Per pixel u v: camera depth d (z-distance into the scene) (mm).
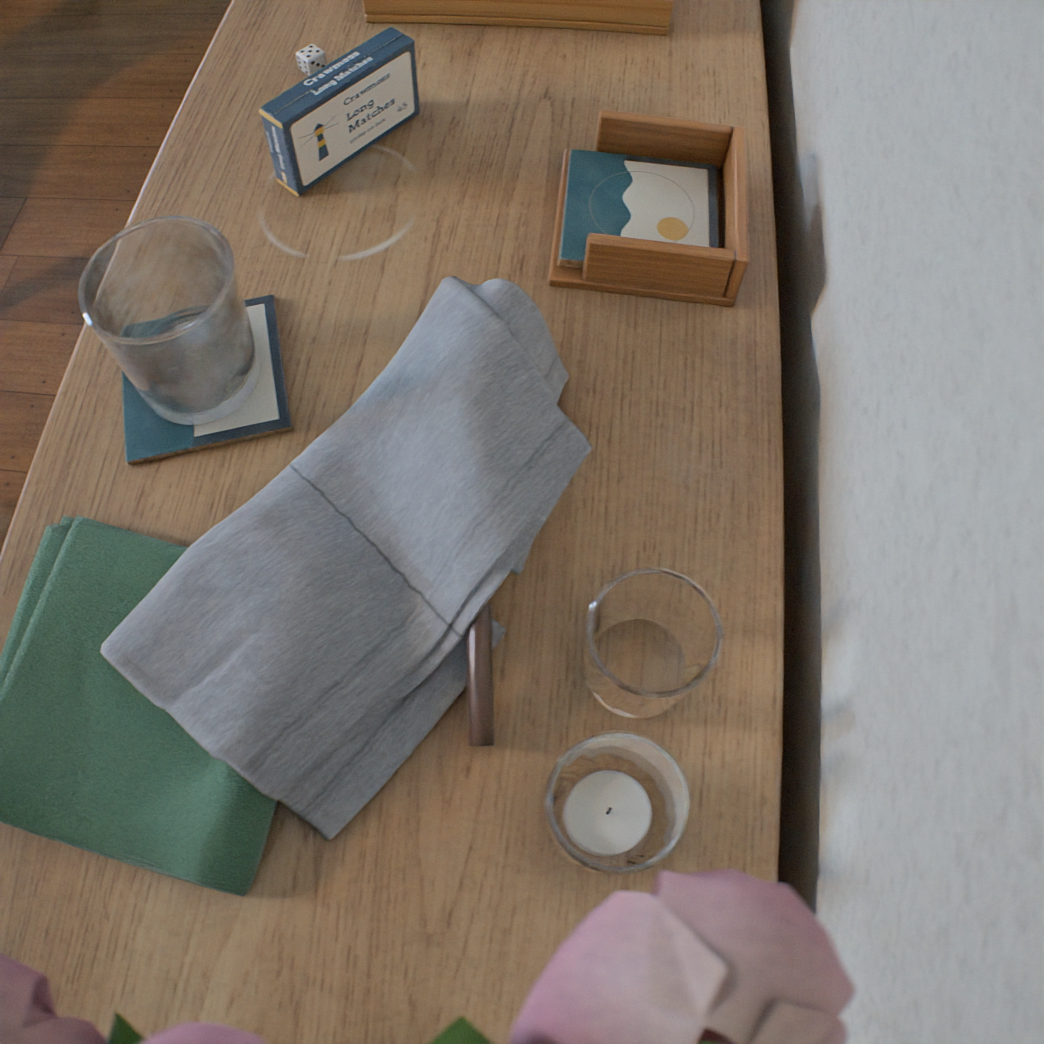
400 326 545
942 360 357
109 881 408
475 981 397
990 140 320
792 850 477
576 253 550
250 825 408
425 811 430
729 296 549
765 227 588
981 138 328
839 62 536
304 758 417
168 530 485
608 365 538
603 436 518
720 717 453
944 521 342
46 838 414
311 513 468
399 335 542
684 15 683
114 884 407
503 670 460
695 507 501
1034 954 233
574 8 651
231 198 586
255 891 410
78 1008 382
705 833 429
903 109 418
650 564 487
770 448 518
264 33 661
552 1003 158
